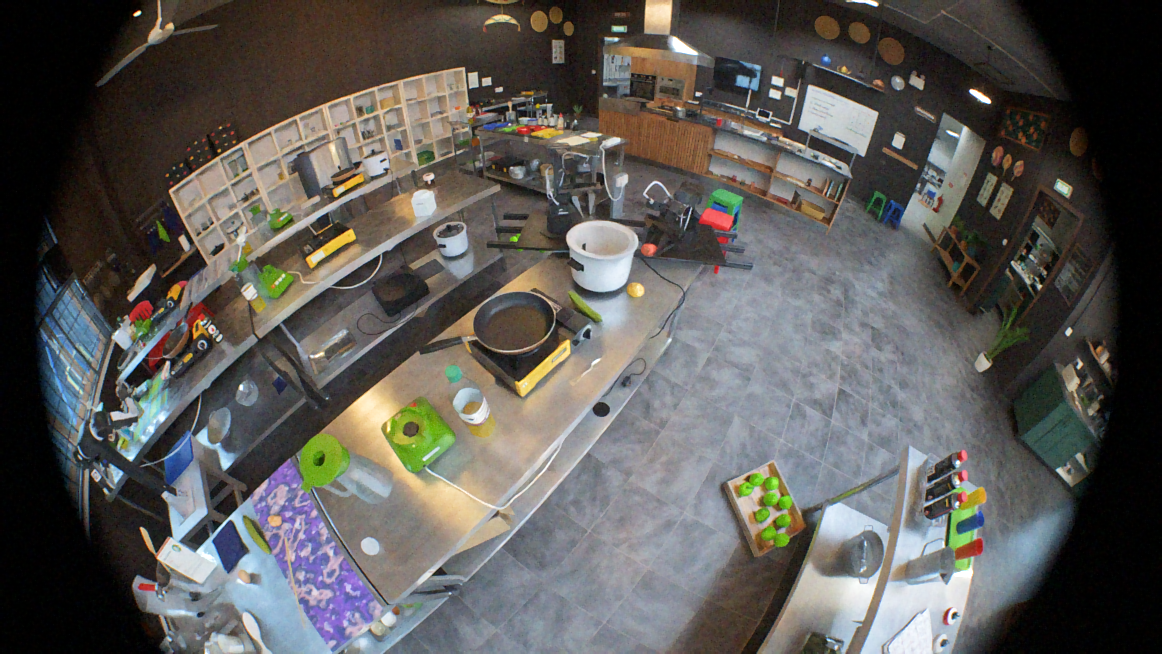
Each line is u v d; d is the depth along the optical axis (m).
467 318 1.201
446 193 2.046
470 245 2.619
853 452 1.451
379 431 0.845
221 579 0.317
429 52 3.861
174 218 1.768
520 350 0.897
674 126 3.941
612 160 4.750
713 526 1.279
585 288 1.329
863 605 0.652
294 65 2.326
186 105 1.282
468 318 1.201
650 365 1.774
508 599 1.034
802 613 0.736
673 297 1.298
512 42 4.921
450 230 2.383
